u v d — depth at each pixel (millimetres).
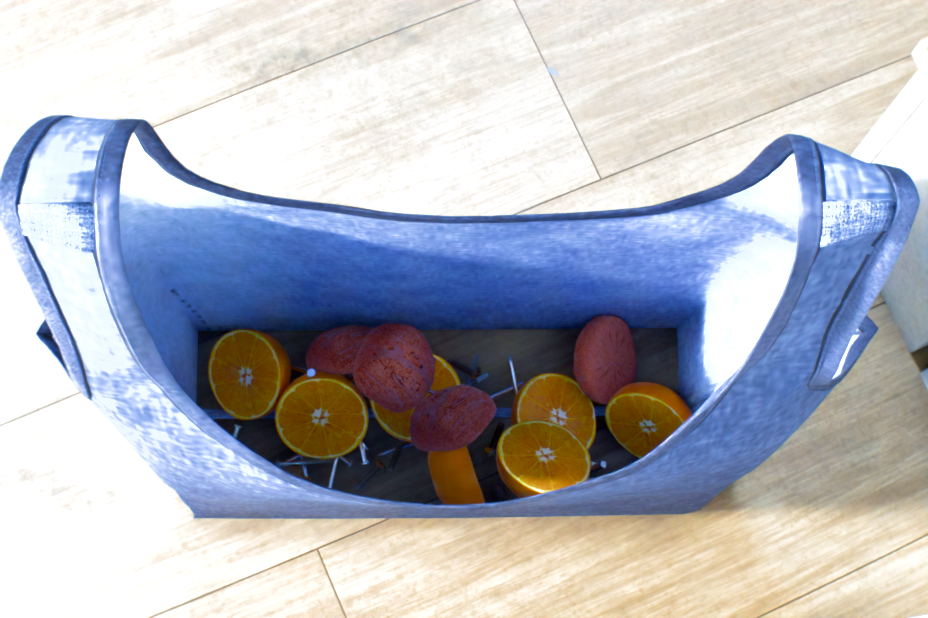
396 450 1179
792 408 799
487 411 1117
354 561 1169
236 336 1165
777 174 764
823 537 1183
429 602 1163
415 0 1288
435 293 1086
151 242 948
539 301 1121
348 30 1279
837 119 1273
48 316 692
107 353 711
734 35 1289
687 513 1185
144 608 1154
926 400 1213
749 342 1019
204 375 1202
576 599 1166
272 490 842
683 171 1256
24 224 648
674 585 1171
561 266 998
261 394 1155
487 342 1215
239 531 1172
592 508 1114
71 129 678
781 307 687
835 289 695
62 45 1269
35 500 1172
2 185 649
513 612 1162
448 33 1281
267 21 1279
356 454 1190
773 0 1299
